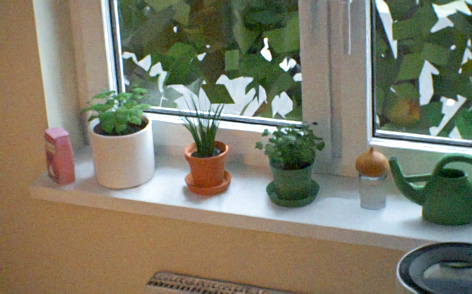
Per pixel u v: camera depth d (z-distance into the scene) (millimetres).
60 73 3007
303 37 2736
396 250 2770
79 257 3120
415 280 2417
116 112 2839
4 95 2991
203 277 3001
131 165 2907
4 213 3151
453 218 2670
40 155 3027
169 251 3006
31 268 3197
